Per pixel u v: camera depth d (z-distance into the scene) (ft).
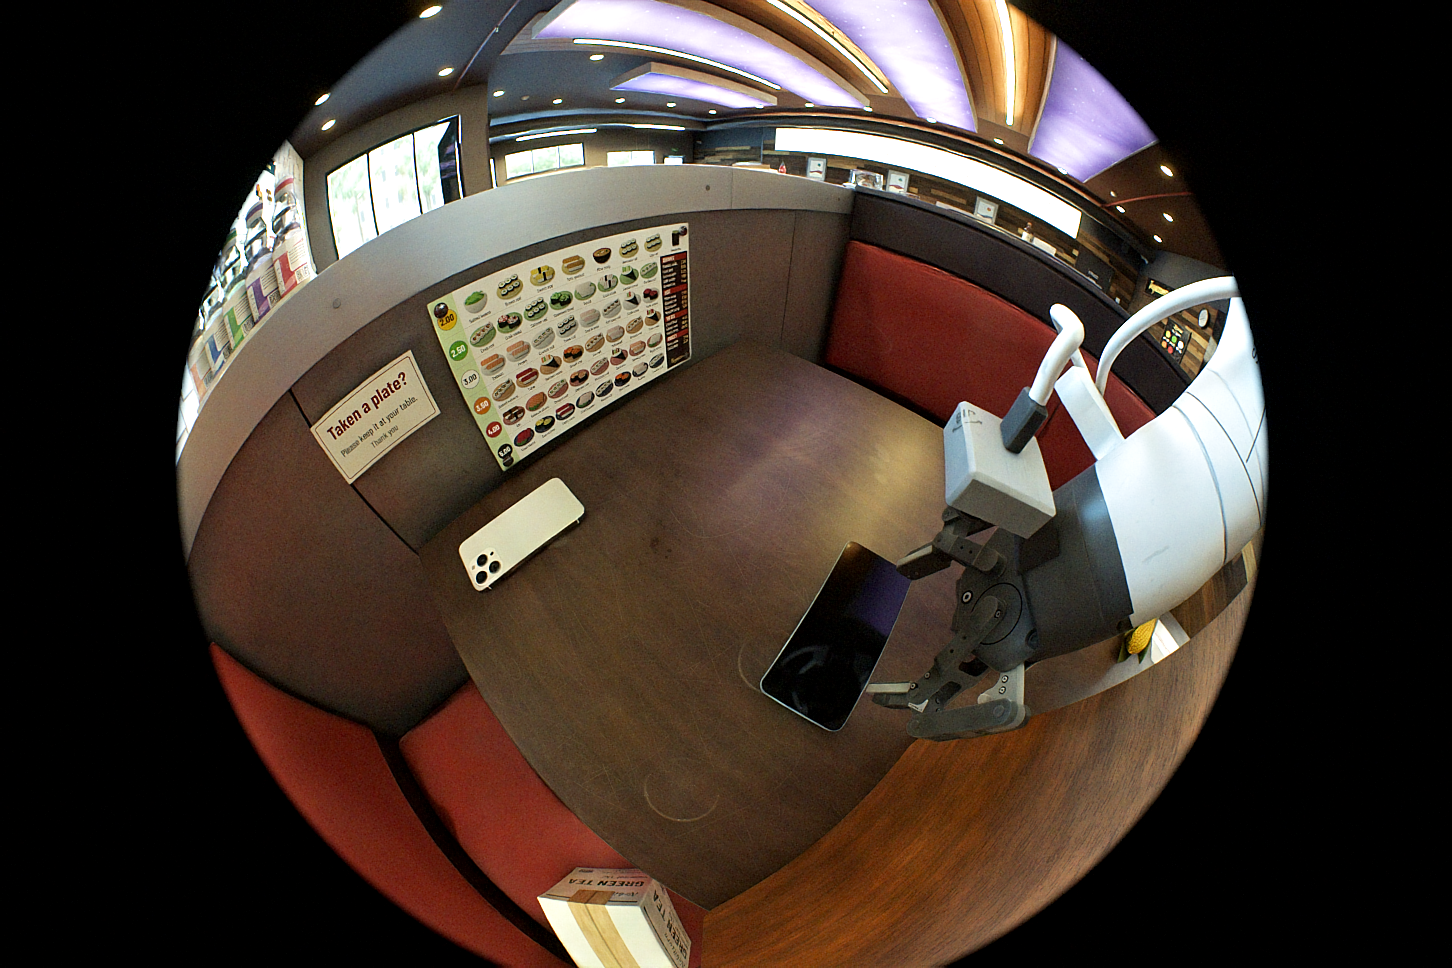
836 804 0.510
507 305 0.860
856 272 2.387
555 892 0.398
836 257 2.475
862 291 2.453
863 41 2.855
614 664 0.772
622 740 0.632
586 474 1.222
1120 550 0.172
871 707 0.690
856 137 14.077
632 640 0.823
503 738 1.143
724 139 22.589
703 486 1.199
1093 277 9.002
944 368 2.337
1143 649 0.424
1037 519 0.226
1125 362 1.117
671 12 2.287
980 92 3.483
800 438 1.385
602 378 1.351
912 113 8.552
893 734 0.628
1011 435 0.248
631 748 0.620
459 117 4.444
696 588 0.940
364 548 0.746
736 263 1.650
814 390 1.634
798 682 0.729
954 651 0.392
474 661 0.709
